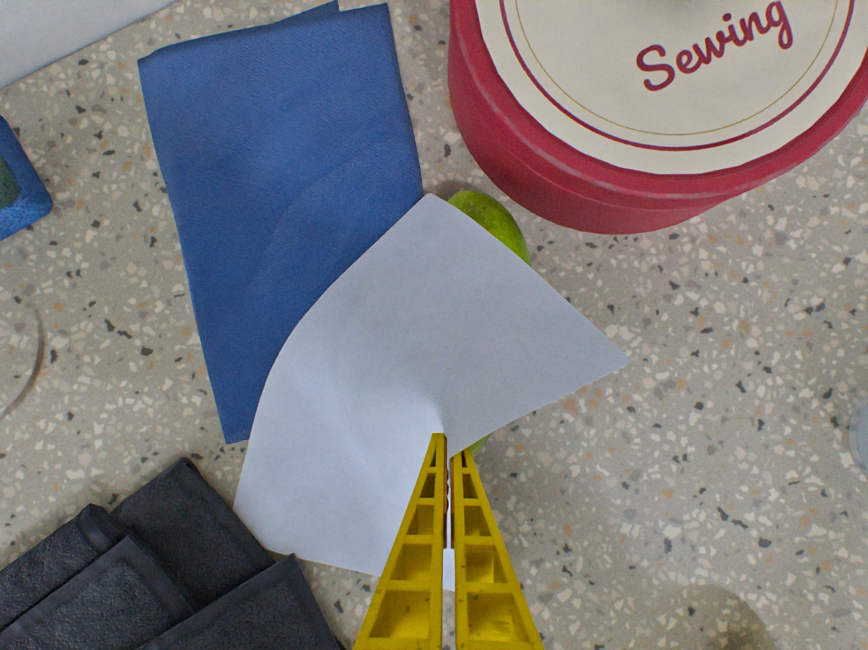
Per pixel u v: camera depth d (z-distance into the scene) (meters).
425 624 0.116
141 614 0.251
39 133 0.289
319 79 0.287
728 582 0.269
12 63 0.285
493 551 0.125
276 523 0.270
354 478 0.270
